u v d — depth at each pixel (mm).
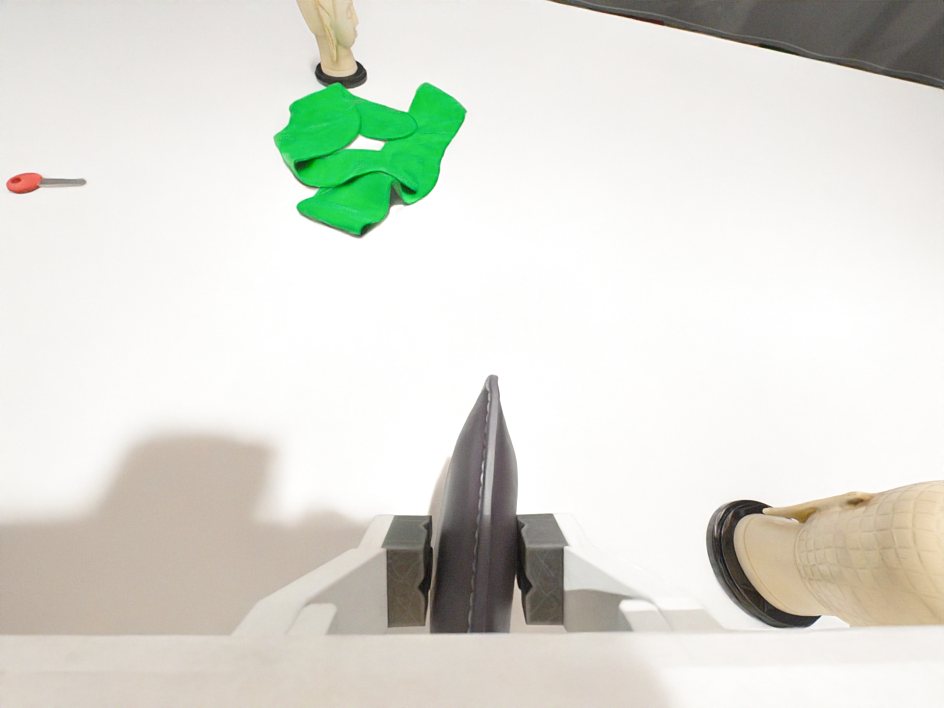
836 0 543
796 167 413
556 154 384
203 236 284
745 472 222
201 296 255
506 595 70
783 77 545
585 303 281
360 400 226
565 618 71
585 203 345
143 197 301
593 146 399
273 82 413
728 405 245
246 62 432
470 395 234
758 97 500
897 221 375
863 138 465
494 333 260
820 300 305
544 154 382
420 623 72
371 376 235
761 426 239
